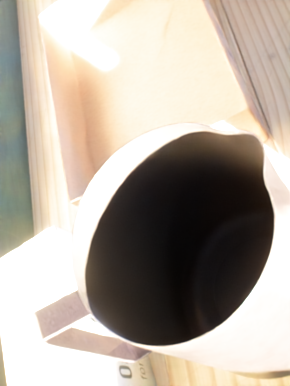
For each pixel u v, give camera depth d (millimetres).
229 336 172
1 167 401
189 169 248
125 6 447
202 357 189
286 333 200
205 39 384
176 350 174
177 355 186
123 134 394
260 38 359
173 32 404
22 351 277
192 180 260
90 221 222
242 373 242
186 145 223
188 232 303
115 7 447
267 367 228
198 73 375
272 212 304
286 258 172
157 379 308
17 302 292
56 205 407
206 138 212
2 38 484
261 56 353
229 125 301
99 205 225
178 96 378
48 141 439
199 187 269
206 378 293
